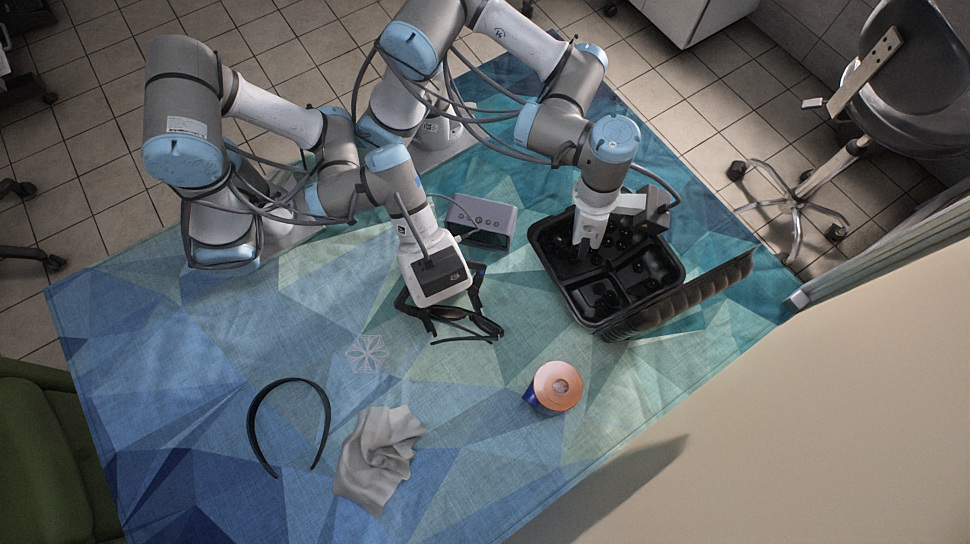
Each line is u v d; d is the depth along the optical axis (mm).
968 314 342
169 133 490
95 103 1964
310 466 769
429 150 984
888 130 1112
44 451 1060
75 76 2018
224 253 687
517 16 636
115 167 1847
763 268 905
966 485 190
